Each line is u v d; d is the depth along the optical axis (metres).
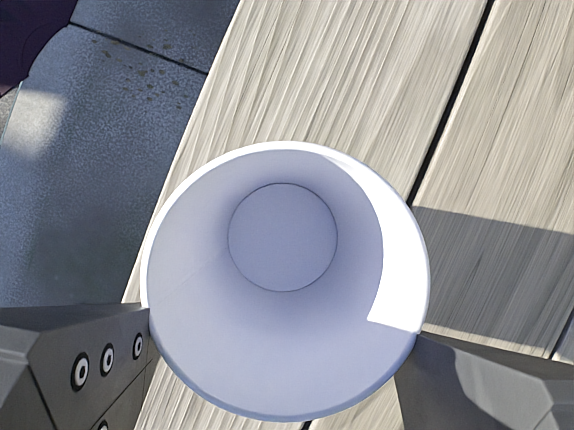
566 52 0.226
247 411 0.128
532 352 0.248
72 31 1.018
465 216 0.235
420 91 0.226
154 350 0.132
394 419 0.249
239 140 0.226
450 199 0.234
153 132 1.059
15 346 0.058
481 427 0.081
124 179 1.070
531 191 0.235
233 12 1.030
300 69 0.223
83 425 0.079
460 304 0.242
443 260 0.238
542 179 0.235
